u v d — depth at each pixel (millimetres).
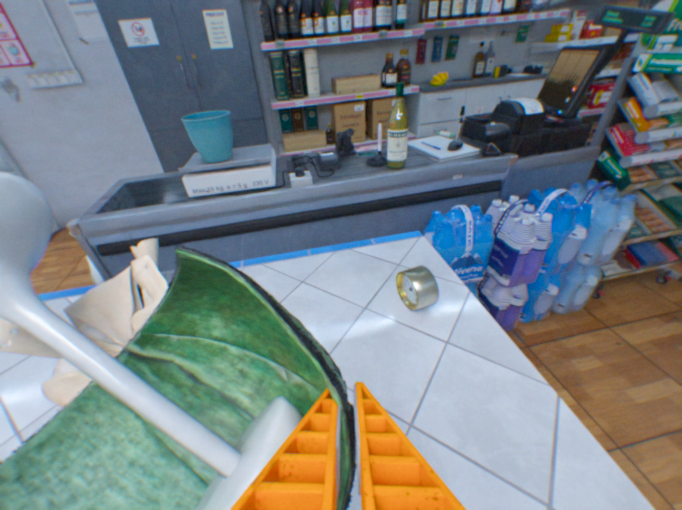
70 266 2331
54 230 2796
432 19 2208
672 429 1111
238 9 2026
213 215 1162
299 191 1183
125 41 2002
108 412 213
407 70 2387
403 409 466
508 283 1305
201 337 241
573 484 375
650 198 1546
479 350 541
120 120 2493
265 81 2544
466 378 500
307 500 91
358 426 126
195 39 2068
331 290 701
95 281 1326
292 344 234
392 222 1355
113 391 169
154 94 2194
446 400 472
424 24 2199
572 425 430
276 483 94
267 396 241
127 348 227
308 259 809
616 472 382
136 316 236
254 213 1193
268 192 1175
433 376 507
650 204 1545
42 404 521
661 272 1678
